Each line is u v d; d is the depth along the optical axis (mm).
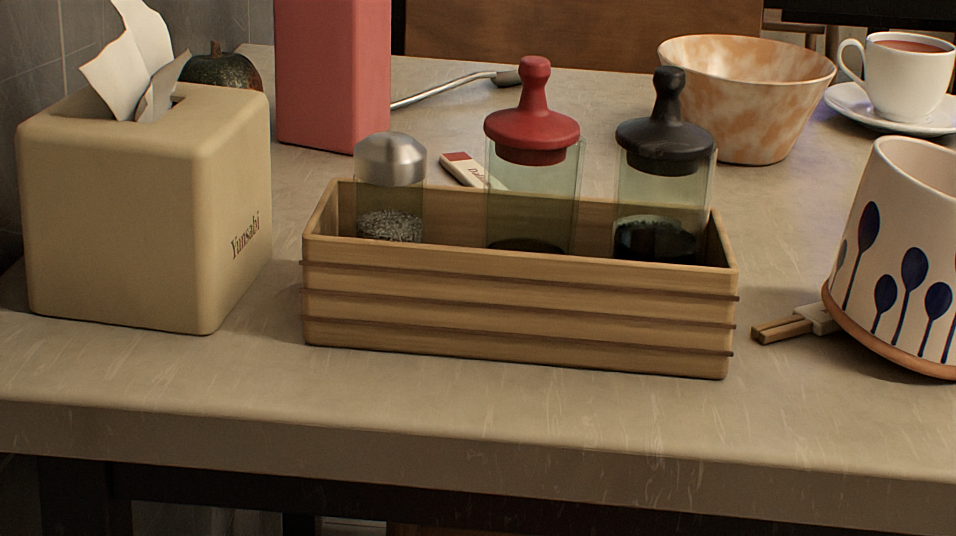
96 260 643
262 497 651
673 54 1024
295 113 938
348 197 711
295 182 873
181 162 618
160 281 640
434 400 600
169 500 655
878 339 647
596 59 1444
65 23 794
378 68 953
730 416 602
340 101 922
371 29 929
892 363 665
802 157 995
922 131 1028
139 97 657
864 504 573
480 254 622
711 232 691
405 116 1039
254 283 713
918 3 1990
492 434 577
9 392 588
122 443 590
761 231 837
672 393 620
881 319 644
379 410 588
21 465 759
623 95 1141
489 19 1435
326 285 633
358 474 587
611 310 626
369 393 602
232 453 588
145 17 692
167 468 649
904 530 576
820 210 882
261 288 707
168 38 707
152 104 668
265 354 634
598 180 916
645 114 1086
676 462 573
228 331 655
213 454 589
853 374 651
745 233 832
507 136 624
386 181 639
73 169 629
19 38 726
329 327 640
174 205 626
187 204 624
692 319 624
